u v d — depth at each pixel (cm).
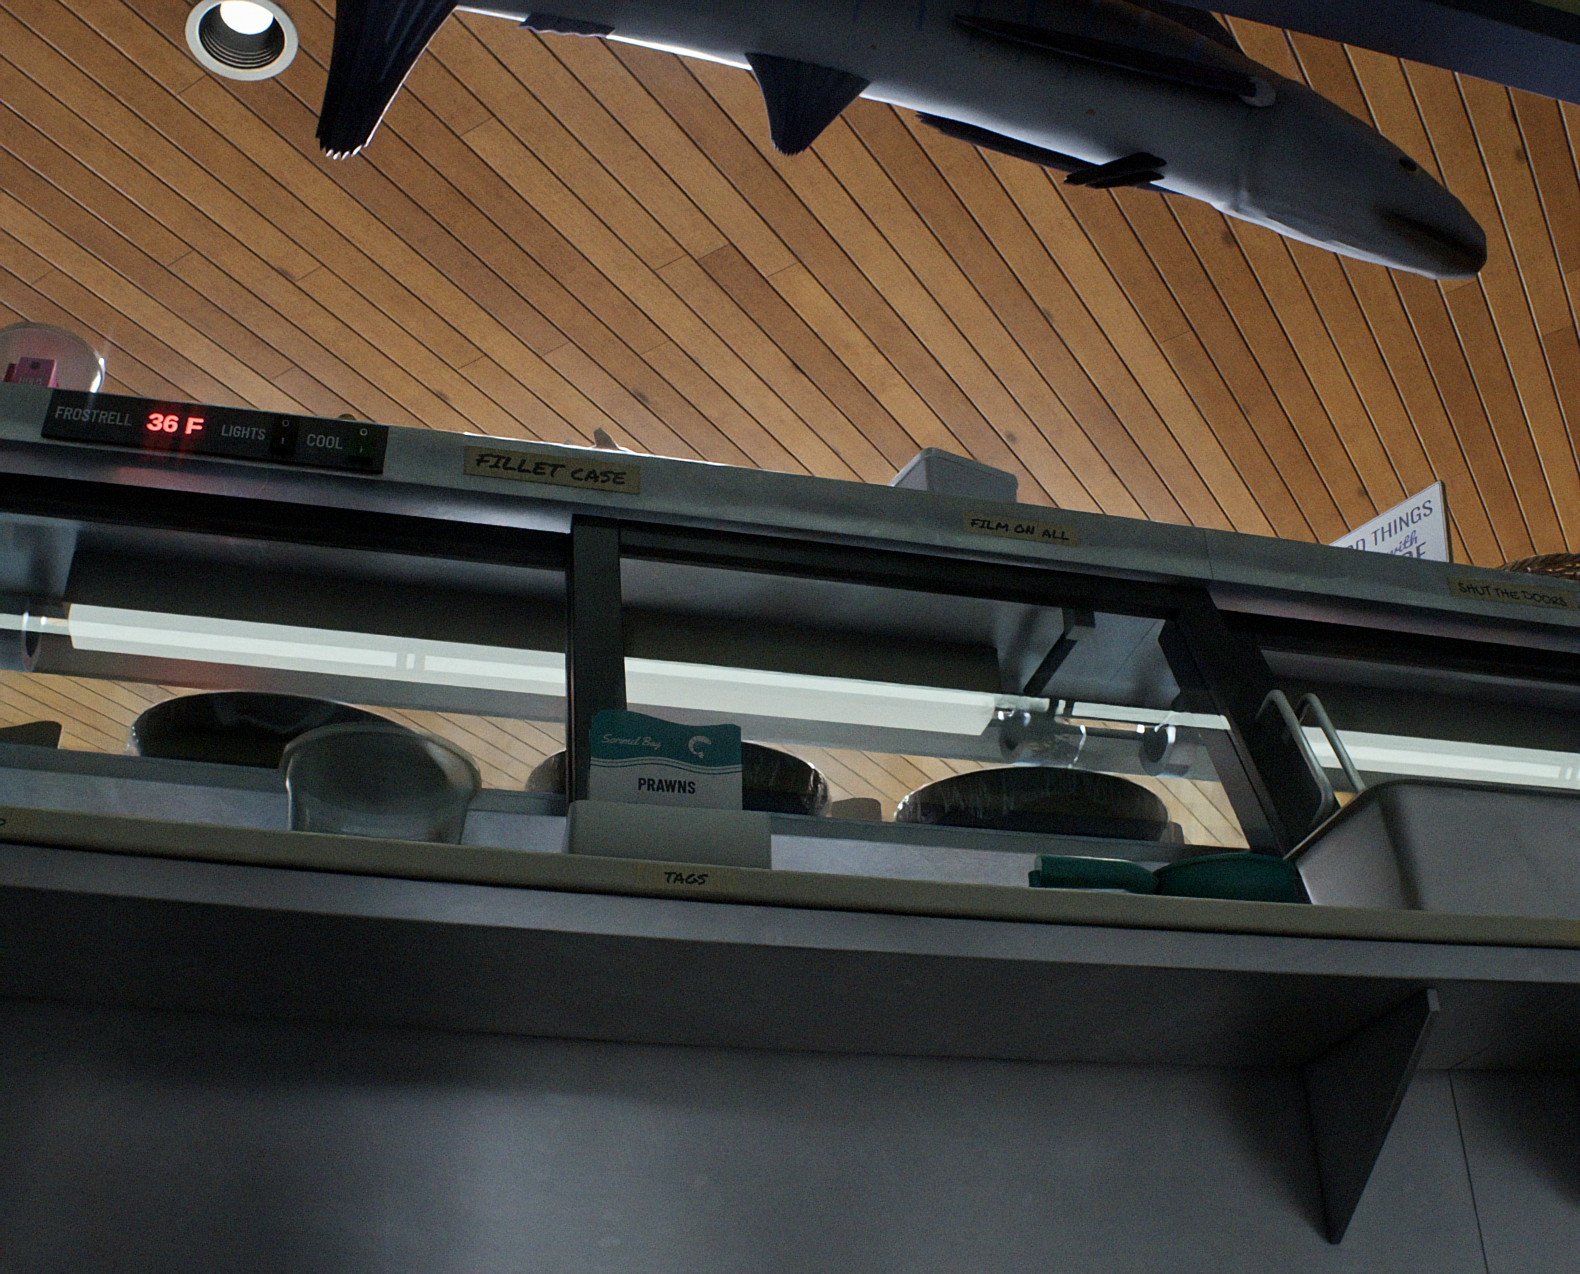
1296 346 374.8
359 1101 96.7
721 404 379.8
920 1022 101.1
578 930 87.3
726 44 227.6
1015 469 408.8
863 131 312.4
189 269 329.1
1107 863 103.8
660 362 365.8
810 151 315.9
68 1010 94.9
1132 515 429.2
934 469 163.6
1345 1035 107.4
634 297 347.4
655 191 322.0
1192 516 431.4
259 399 365.6
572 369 365.6
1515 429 406.9
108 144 298.9
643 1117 100.5
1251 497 425.7
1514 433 408.3
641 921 88.4
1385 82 307.8
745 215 329.4
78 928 85.4
